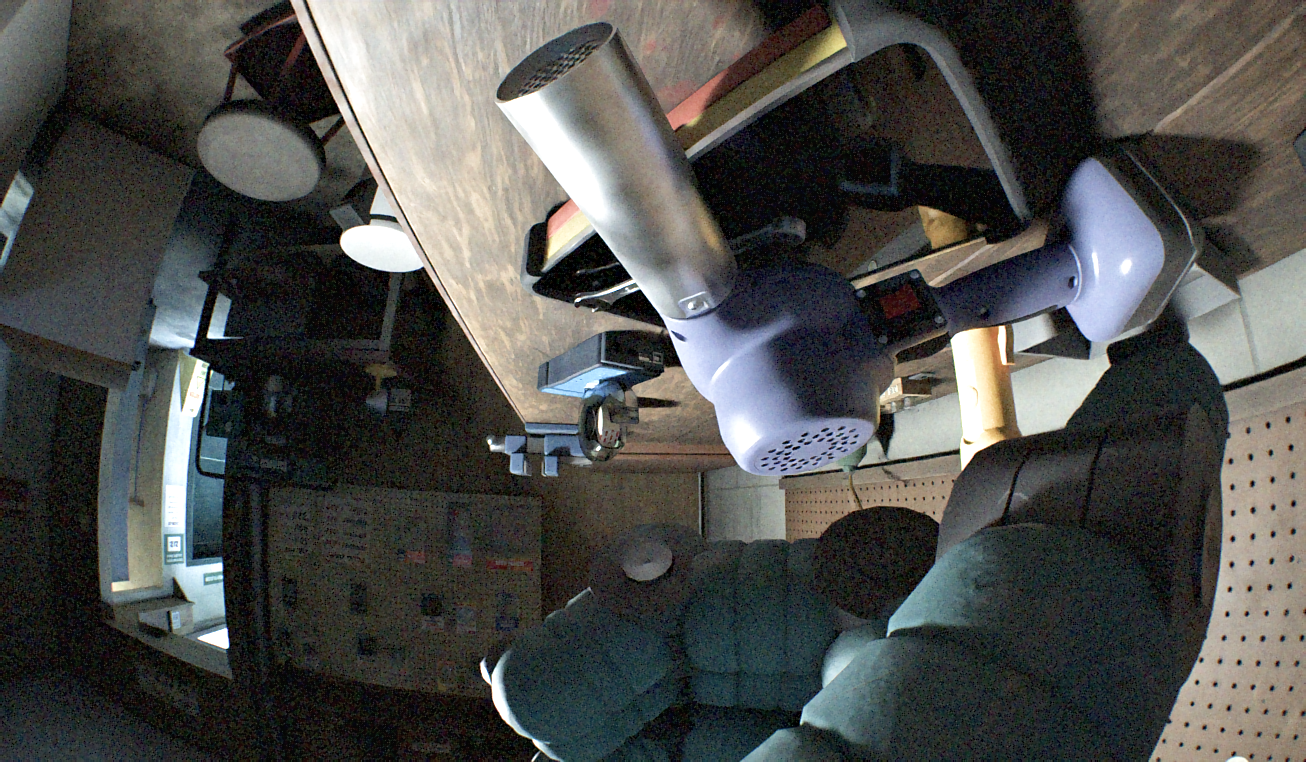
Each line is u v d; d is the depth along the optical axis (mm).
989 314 165
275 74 757
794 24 110
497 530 1852
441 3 106
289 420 1514
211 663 1535
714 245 144
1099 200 129
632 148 105
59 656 1002
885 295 174
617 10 118
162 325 2417
